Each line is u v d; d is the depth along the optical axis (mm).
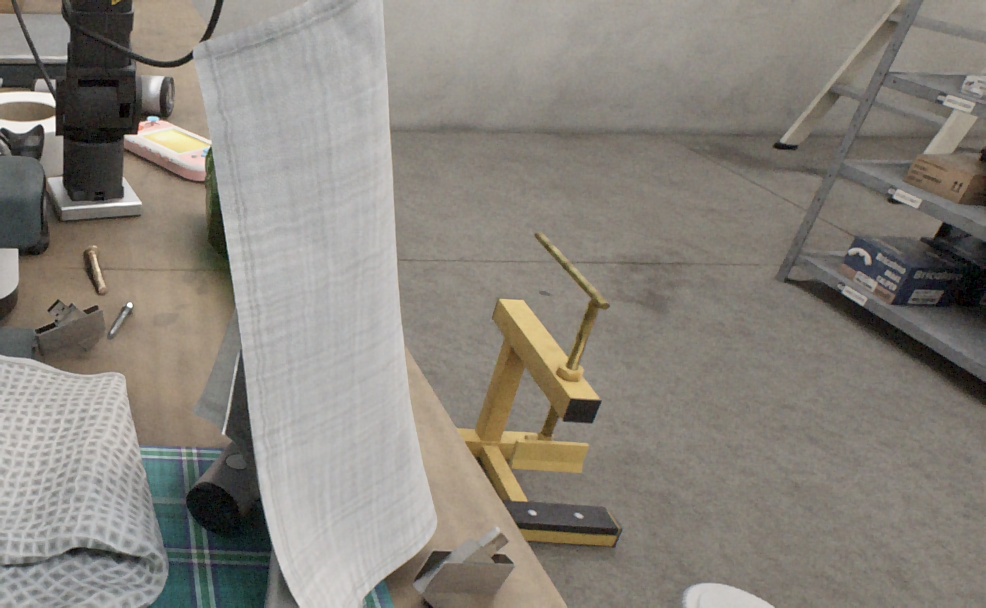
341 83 317
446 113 3871
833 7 3621
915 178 2273
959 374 2192
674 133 3907
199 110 1144
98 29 716
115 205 821
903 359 2251
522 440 1598
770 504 1762
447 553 410
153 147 955
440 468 510
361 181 332
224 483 448
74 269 734
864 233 2956
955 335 2171
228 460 462
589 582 1575
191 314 667
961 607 1532
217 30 3697
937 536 1686
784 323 2410
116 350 621
